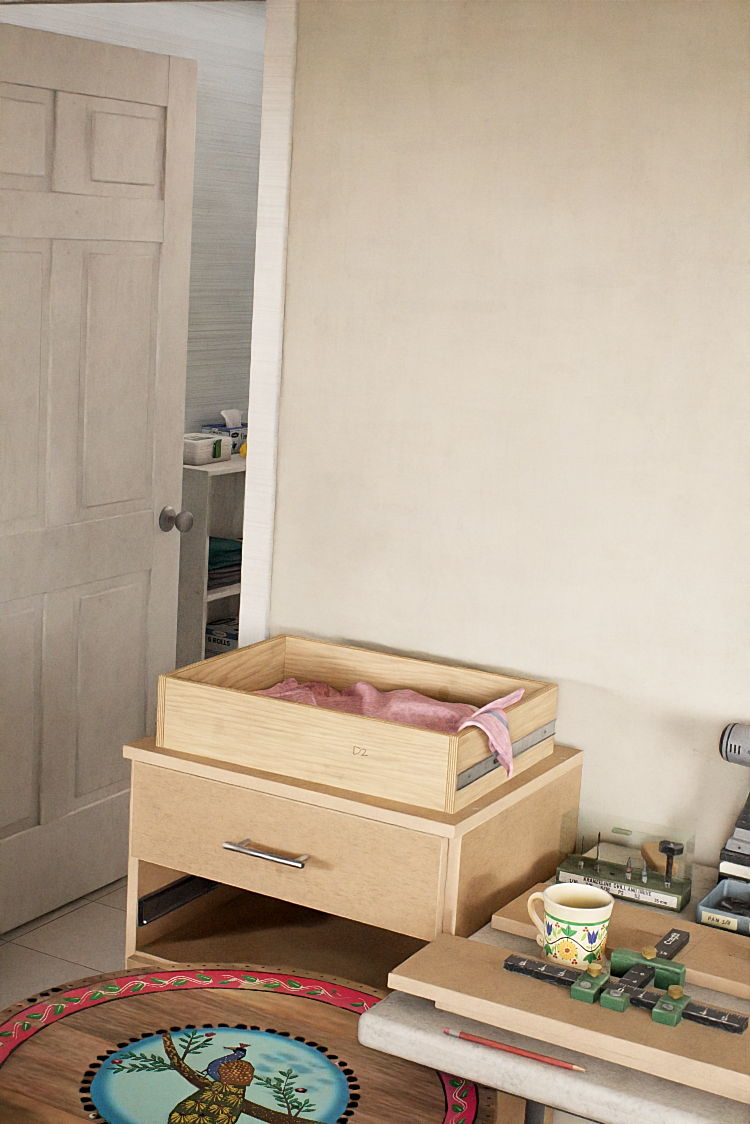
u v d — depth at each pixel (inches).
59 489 154.20
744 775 101.84
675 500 101.68
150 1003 88.17
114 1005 87.71
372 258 109.61
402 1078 81.91
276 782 96.02
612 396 102.77
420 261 107.94
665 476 101.79
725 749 97.88
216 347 228.10
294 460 114.59
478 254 105.89
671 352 100.58
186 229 165.11
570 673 106.60
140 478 164.60
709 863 103.70
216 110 220.59
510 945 89.36
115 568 163.01
